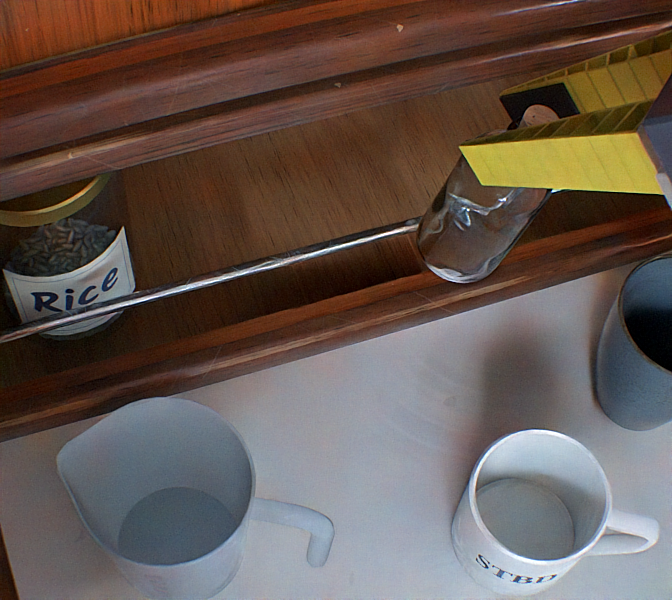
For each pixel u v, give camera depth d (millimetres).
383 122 777
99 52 425
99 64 424
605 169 363
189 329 686
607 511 563
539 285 688
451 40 452
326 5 446
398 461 662
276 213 733
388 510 646
